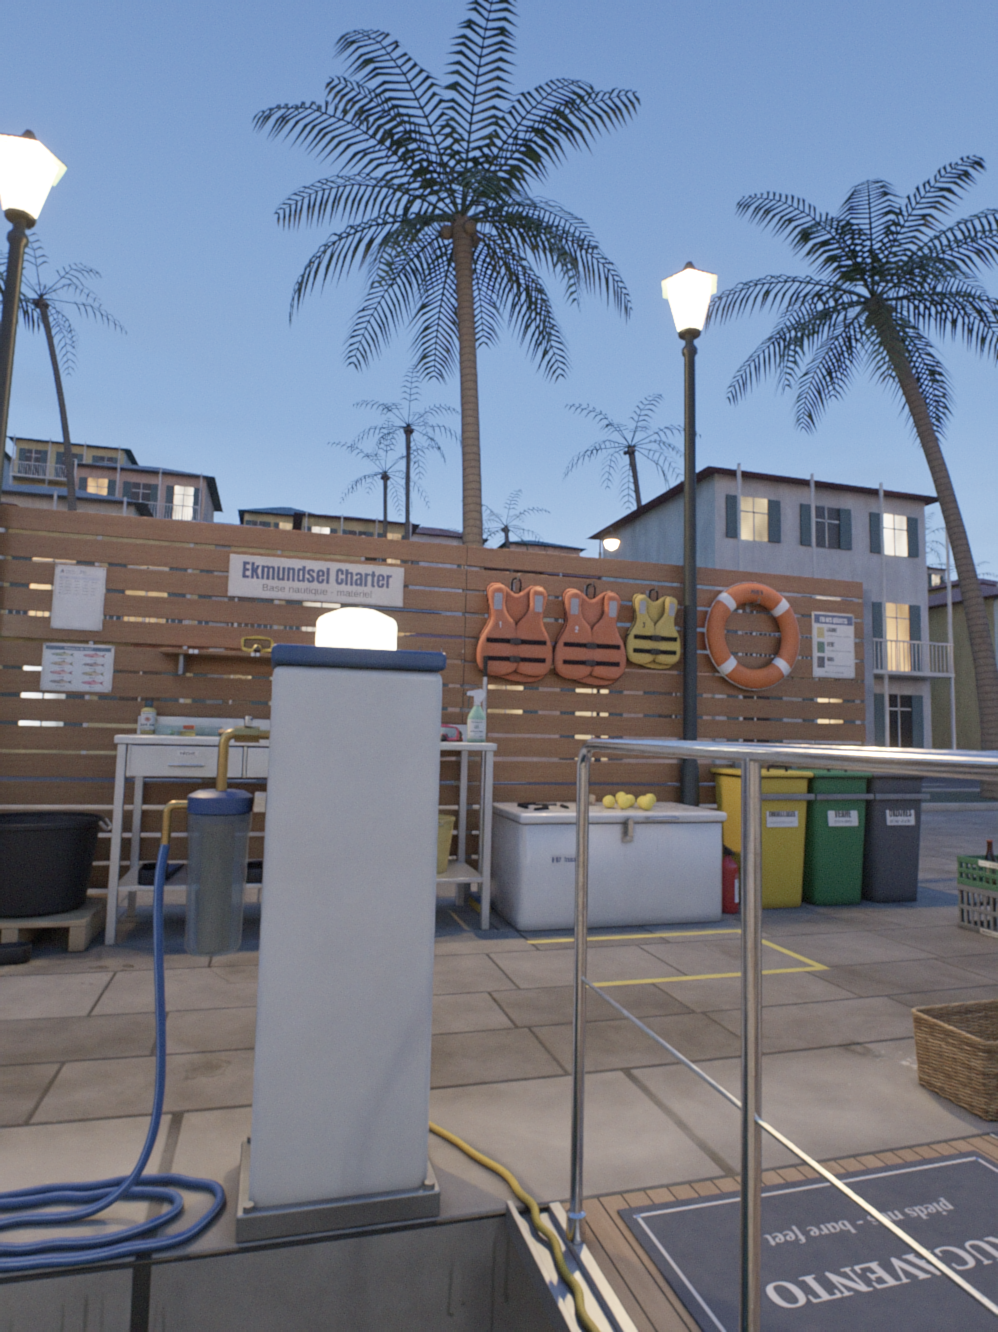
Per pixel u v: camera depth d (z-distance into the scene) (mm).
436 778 1597
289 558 4208
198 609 4059
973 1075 1953
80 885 3372
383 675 1583
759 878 966
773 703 4949
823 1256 1395
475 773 4385
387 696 1580
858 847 4488
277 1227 1420
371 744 1563
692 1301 1277
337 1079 1491
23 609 3834
